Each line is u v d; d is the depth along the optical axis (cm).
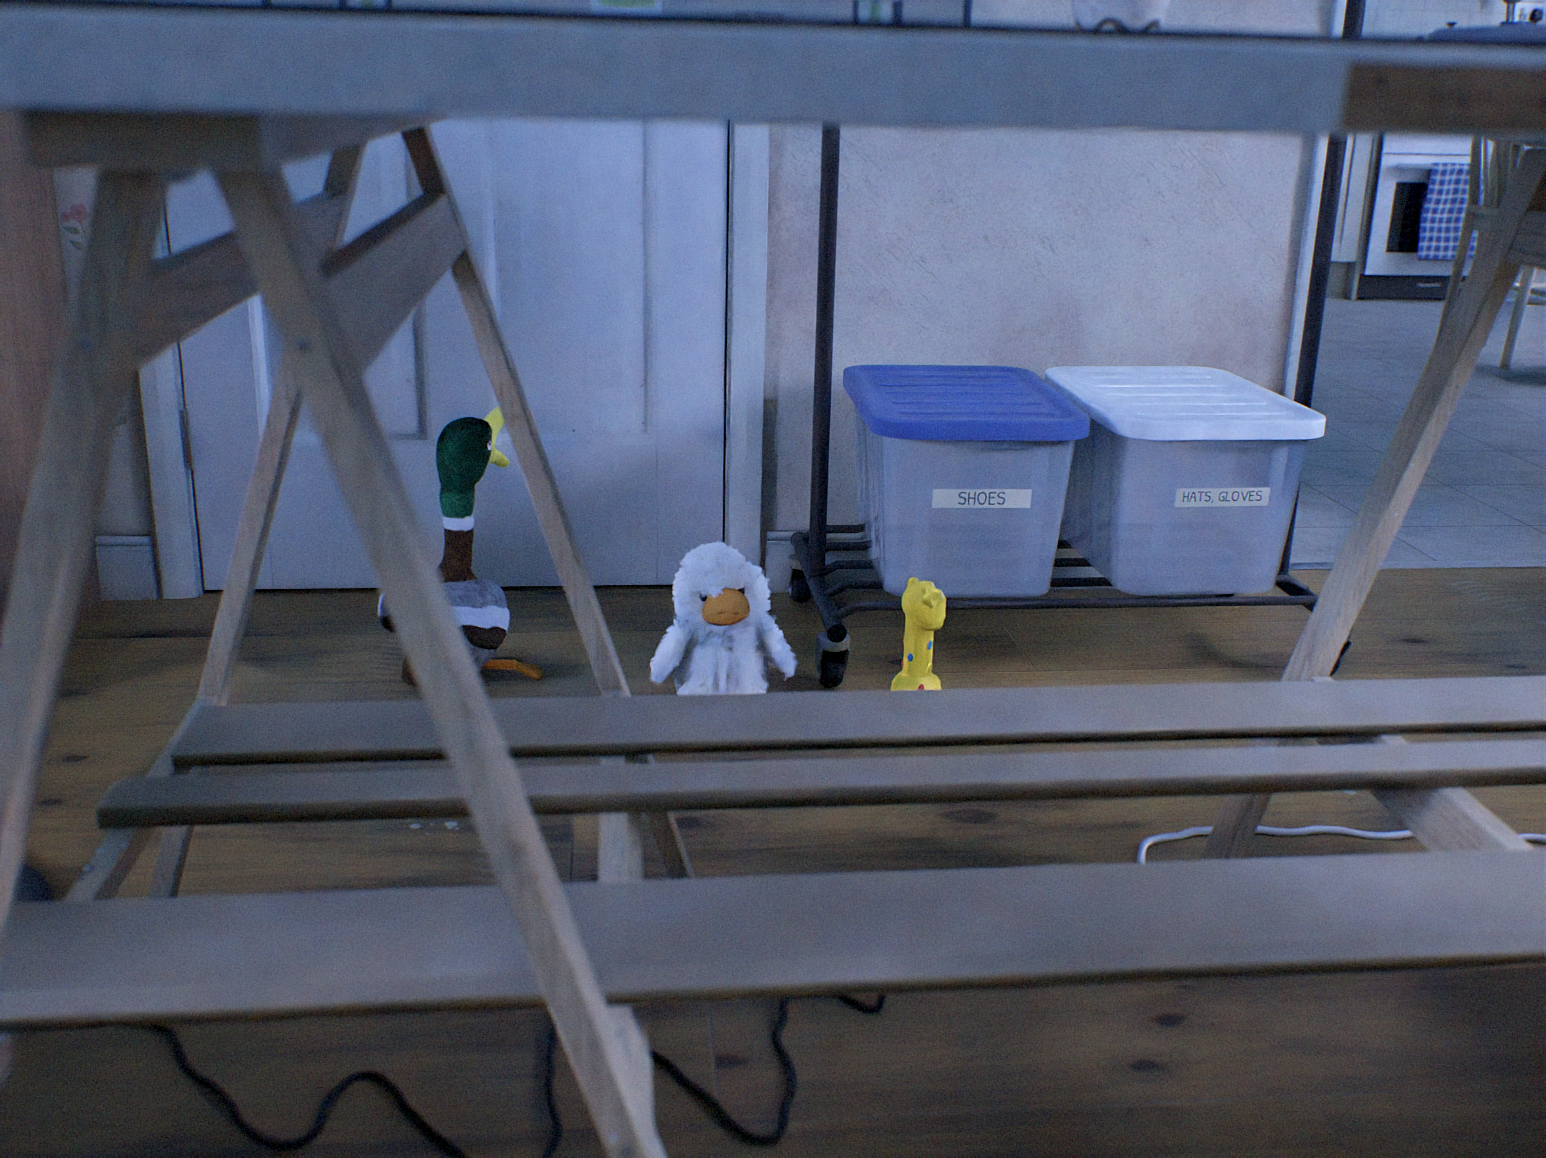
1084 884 104.5
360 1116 119.3
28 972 91.4
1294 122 60.9
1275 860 108.4
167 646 214.3
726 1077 125.0
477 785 75.7
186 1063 124.0
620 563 241.0
